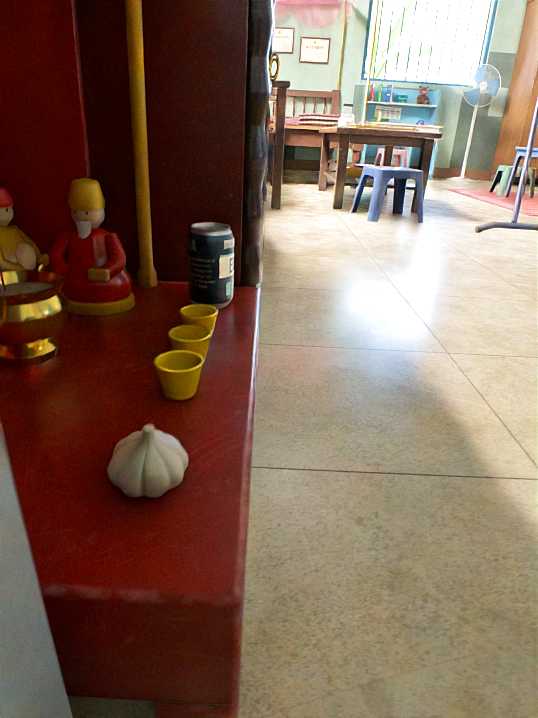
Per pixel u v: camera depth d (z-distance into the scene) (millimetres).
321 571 478
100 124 766
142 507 328
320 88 5345
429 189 4283
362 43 5146
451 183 5056
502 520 553
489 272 1620
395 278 1490
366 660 396
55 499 331
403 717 357
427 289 1398
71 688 306
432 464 644
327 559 492
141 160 696
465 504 575
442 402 799
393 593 458
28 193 734
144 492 328
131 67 644
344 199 3274
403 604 447
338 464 636
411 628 425
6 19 634
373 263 1652
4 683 159
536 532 537
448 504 574
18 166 717
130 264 866
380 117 5028
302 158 5671
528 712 362
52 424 413
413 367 916
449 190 4256
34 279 540
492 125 5468
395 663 395
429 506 570
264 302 1222
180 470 335
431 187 4481
